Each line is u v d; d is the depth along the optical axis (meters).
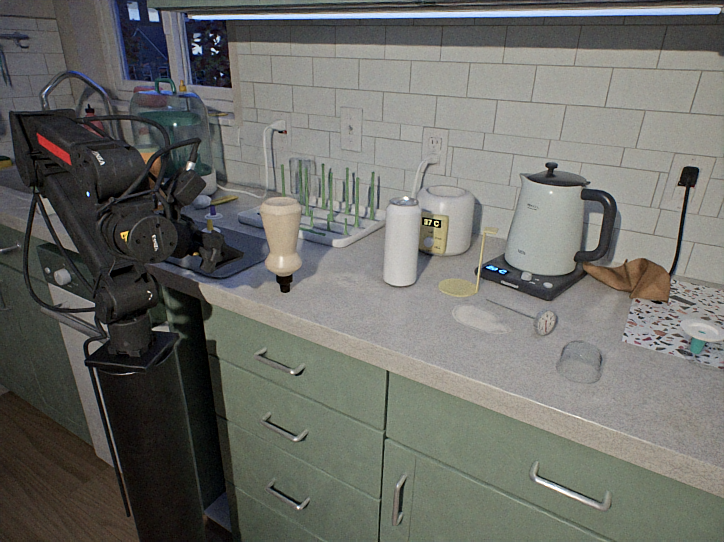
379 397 0.830
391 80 1.223
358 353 0.787
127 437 0.797
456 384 0.704
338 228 1.237
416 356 0.734
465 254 1.112
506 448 0.726
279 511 1.138
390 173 1.318
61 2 1.798
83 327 1.173
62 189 0.752
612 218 0.893
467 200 1.056
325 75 1.317
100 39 1.908
